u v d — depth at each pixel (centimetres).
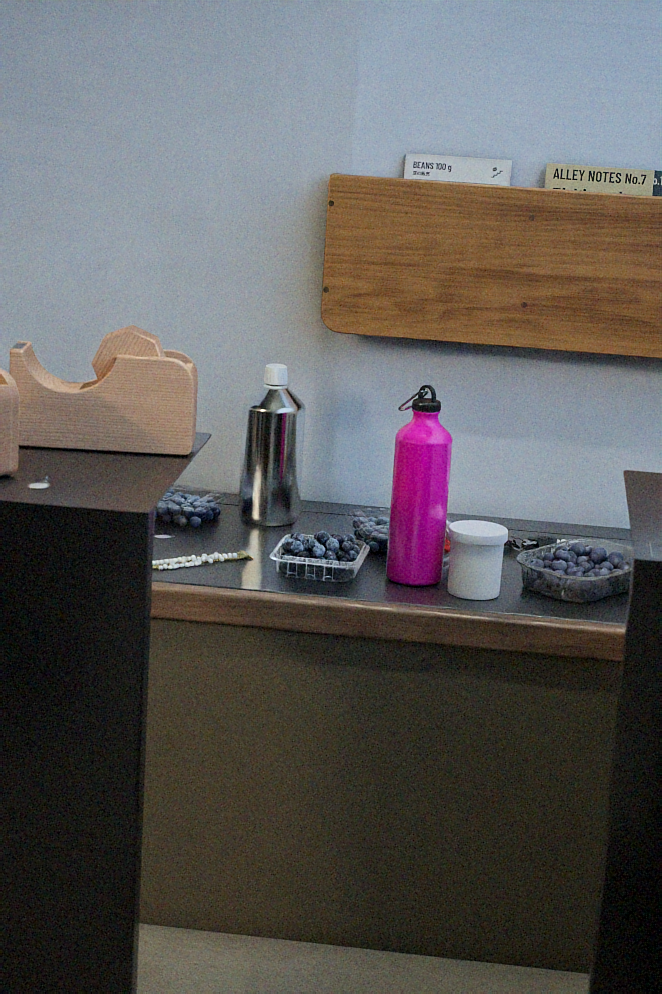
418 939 228.4
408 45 248.3
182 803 227.7
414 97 249.9
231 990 217.7
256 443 247.2
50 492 167.6
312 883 228.2
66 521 163.7
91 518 163.3
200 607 220.3
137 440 183.9
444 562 233.8
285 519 250.1
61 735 168.7
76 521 163.6
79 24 252.9
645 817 163.3
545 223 245.4
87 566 164.5
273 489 248.3
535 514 262.0
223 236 257.6
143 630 165.5
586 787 220.9
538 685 218.5
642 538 164.4
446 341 251.1
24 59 254.9
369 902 228.0
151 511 163.8
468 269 248.1
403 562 226.0
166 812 228.3
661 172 247.3
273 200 255.6
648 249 244.6
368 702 221.6
